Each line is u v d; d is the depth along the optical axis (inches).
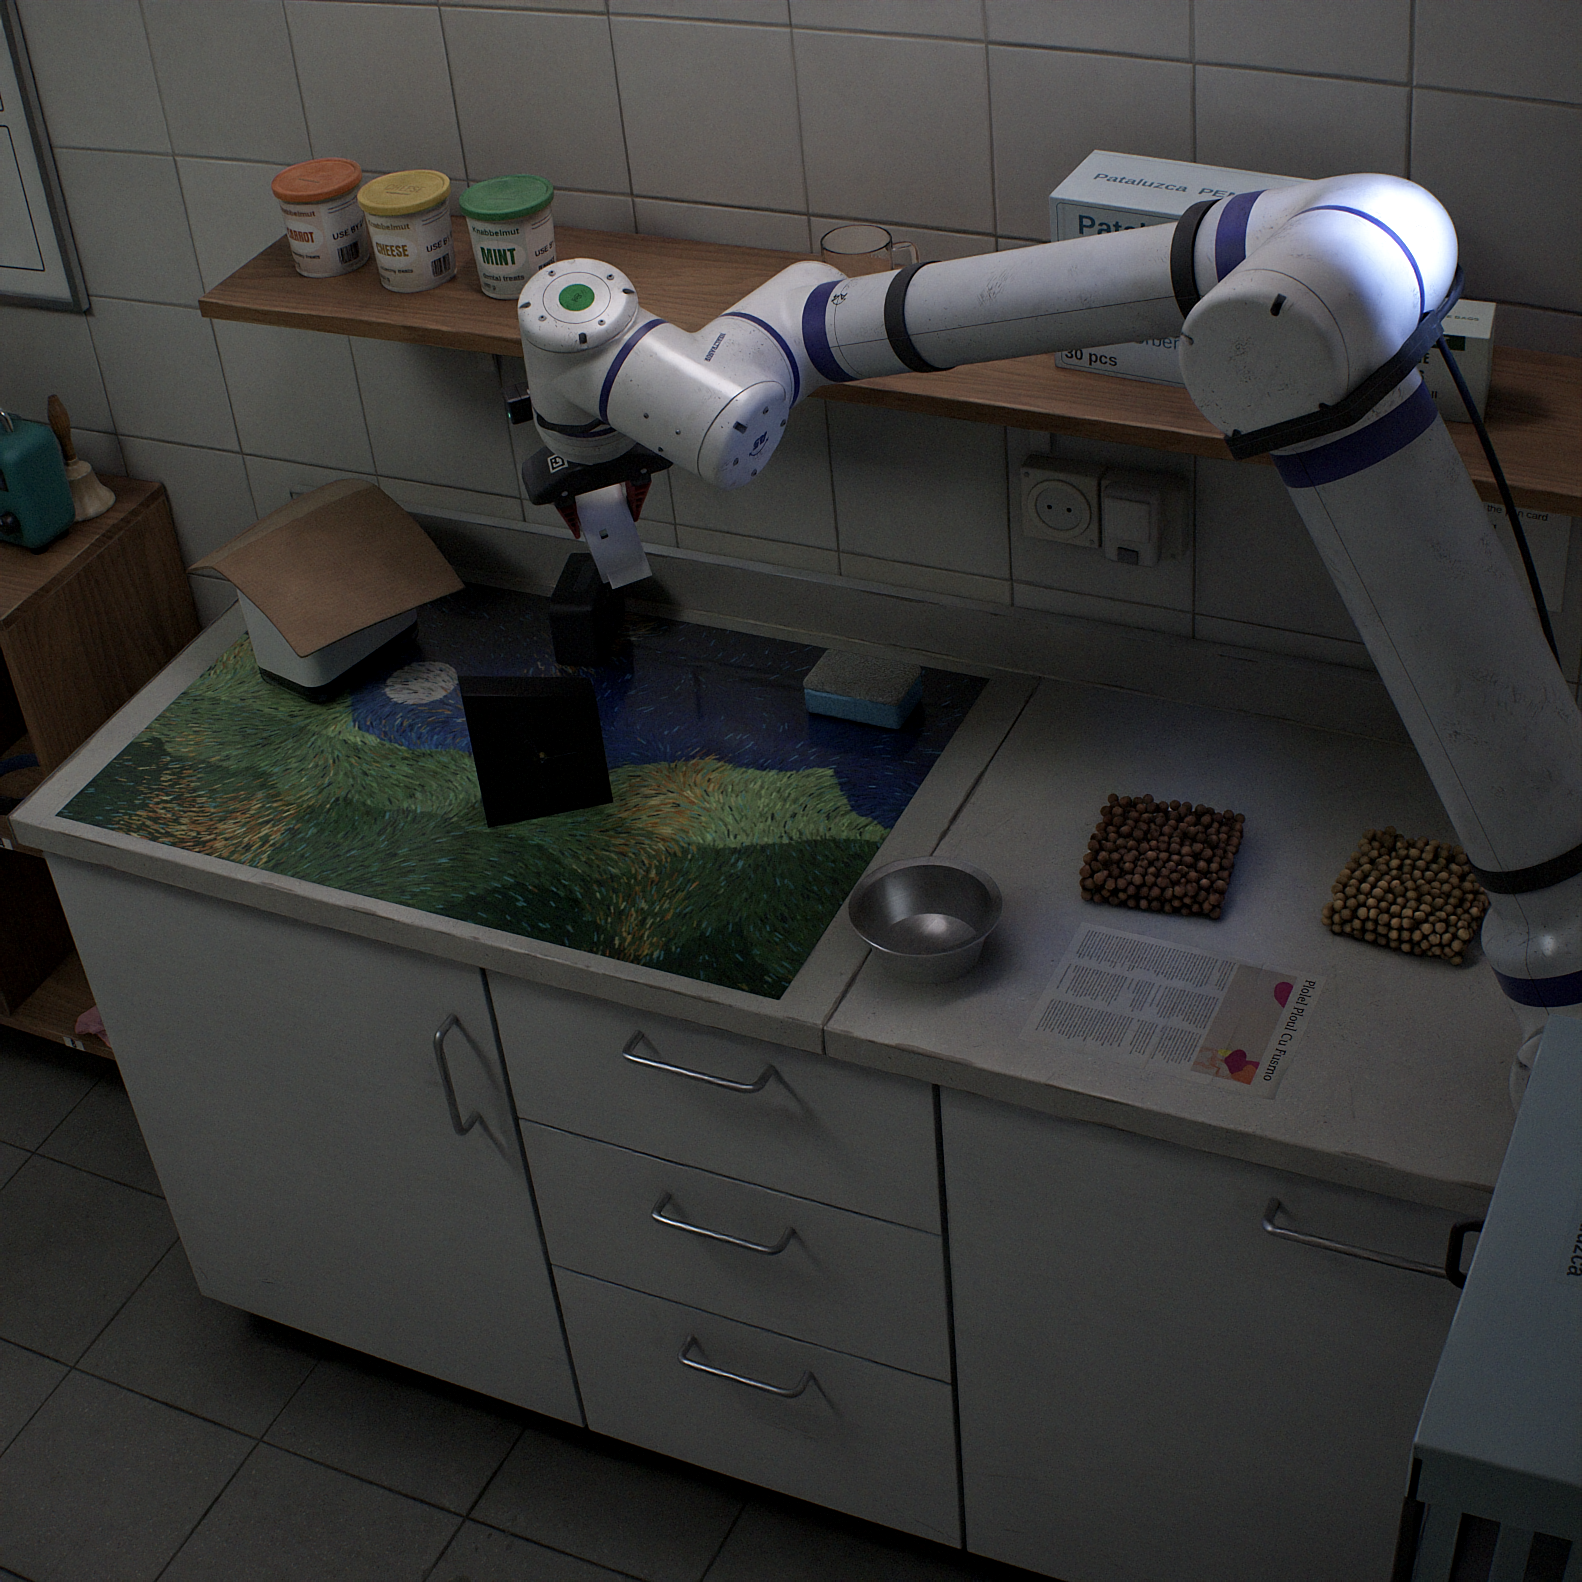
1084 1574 101.83
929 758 98.69
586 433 81.59
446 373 108.00
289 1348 122.63
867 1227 93.73
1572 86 78.45
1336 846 91.98
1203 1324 88.69
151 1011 106.76
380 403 110.80
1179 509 94.27
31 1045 143.02
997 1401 96.93
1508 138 80.61
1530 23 77.80
